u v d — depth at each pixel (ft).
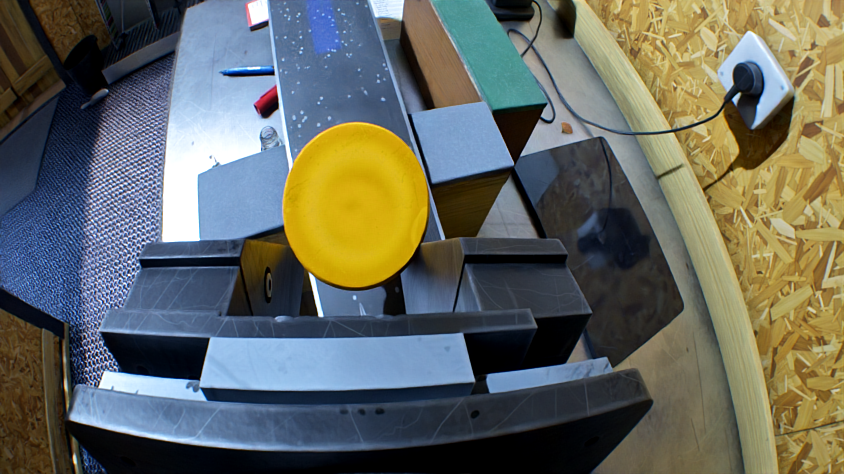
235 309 0.204
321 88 0.832
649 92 1.442
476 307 0.220
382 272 0.386
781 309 0.993
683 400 1.177
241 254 0.214
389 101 0.841
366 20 0.932
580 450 0.186
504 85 0.966
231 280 0.204
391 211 0.388
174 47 4.994
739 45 0.834
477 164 0.863
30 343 2.488
